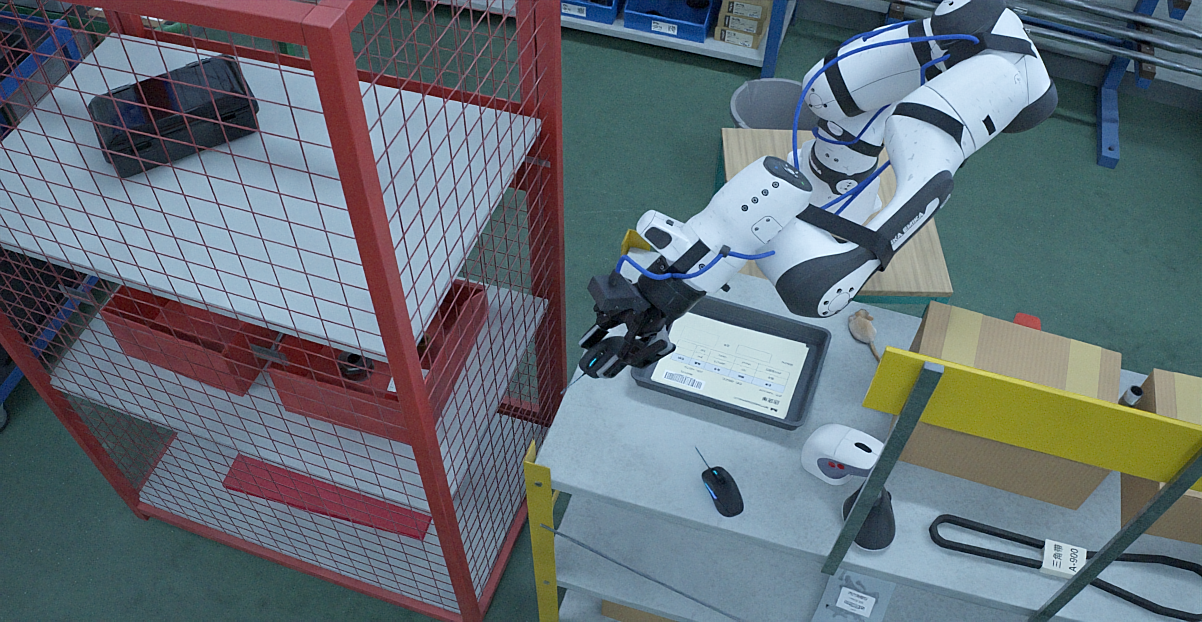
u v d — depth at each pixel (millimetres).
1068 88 3505
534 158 1685
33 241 1501
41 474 2475
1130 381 1599
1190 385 1437
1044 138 3329
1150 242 3035
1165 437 977
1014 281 2925
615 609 2105
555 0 1507
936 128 1225
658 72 3500
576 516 1879
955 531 1432
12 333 1788
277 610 2271
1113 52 3026
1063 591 1262
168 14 951
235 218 1534
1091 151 3294
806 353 1624
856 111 1587
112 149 1519
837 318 1676
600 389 1584
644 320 1277
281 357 1485
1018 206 3121
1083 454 1041
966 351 1475
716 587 1792
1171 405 1415
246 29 935
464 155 1624
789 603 1772
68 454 2515
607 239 3007
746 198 1194
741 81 3477
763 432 1537
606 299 1213
